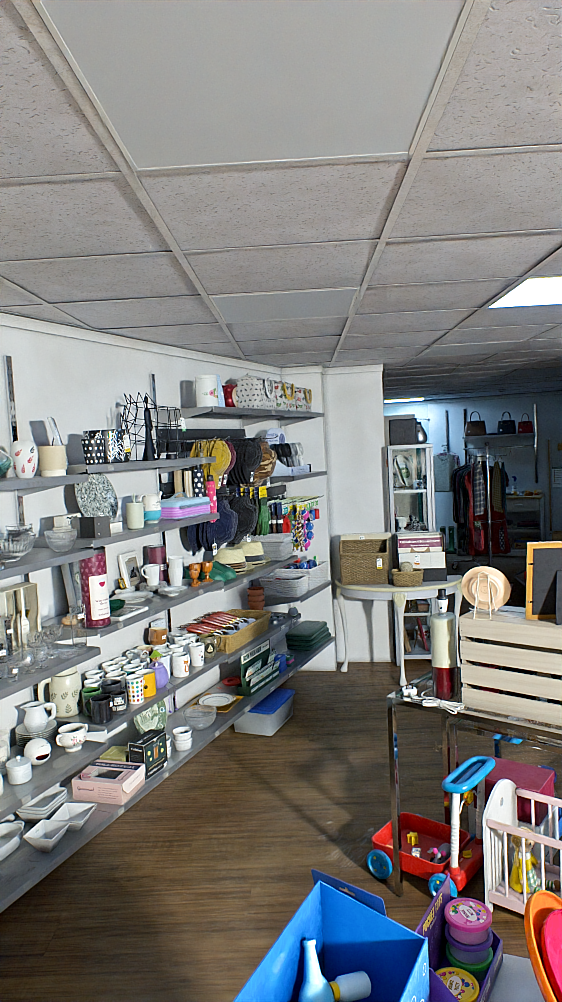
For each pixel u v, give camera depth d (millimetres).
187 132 1292
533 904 1163
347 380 5387
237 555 3974
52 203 1621
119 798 2843
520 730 2302
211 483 3660
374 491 5429
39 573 2935
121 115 1214
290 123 1278
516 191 1697
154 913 2650
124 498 3473
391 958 1171
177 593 3313
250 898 2708
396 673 5230
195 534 3837
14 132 1256
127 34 981
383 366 5532
